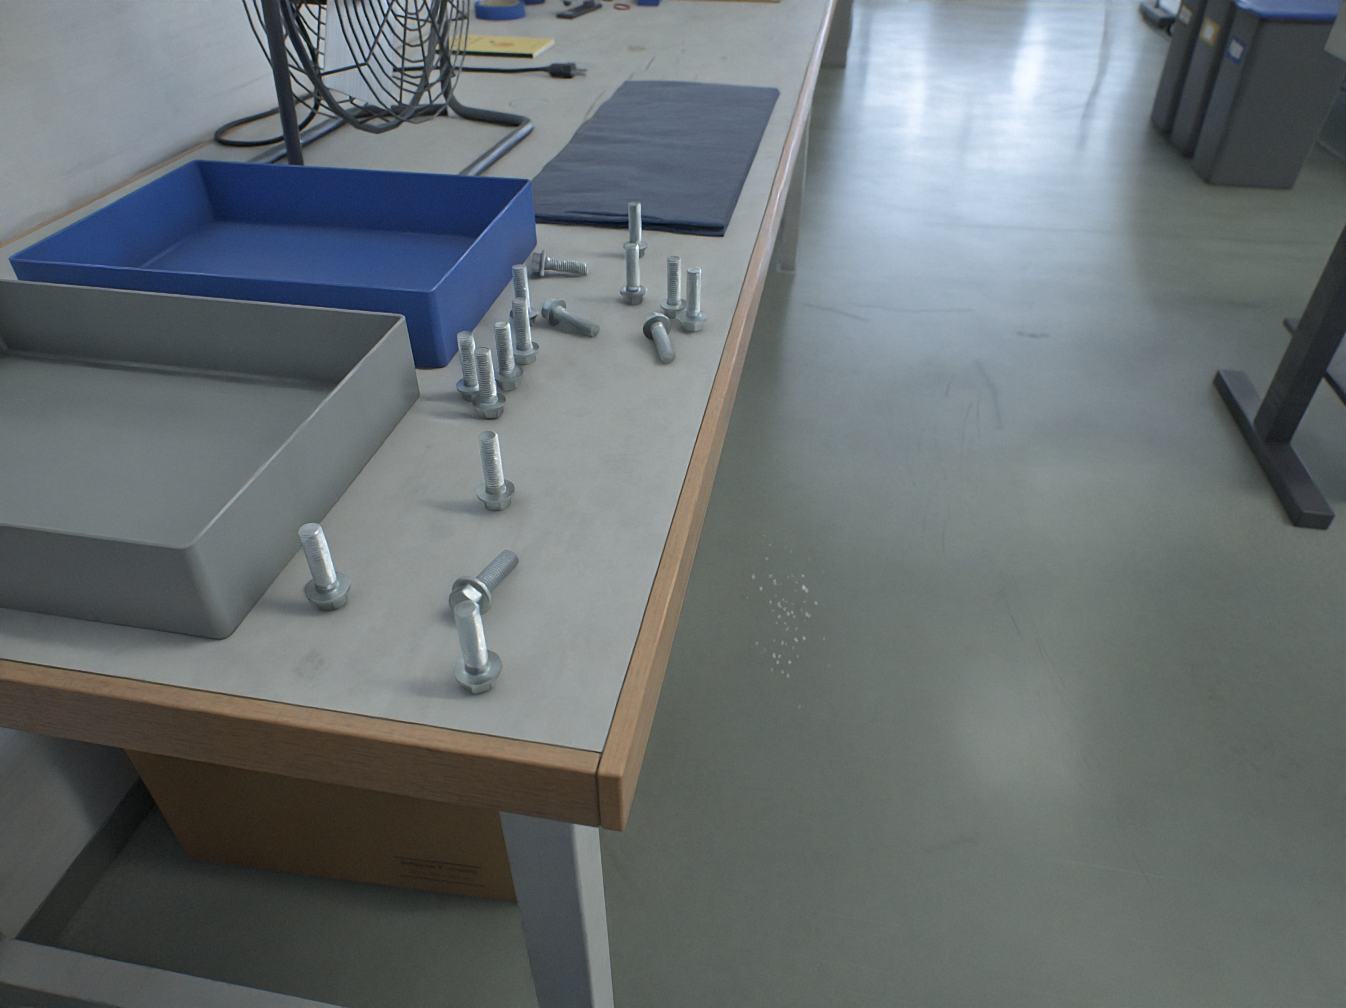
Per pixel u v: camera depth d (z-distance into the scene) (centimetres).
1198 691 141.4
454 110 125.1
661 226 93.0
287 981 106.2
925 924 111.9
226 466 59.1
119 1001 84.4
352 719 43.1
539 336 74.3
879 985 106.1
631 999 104.7
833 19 461.9
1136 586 160.4
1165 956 108.8
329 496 55.3
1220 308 249.4
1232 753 132.2
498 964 107.8
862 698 140.1
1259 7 298.3
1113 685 142.4
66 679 45.1
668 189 99.6
